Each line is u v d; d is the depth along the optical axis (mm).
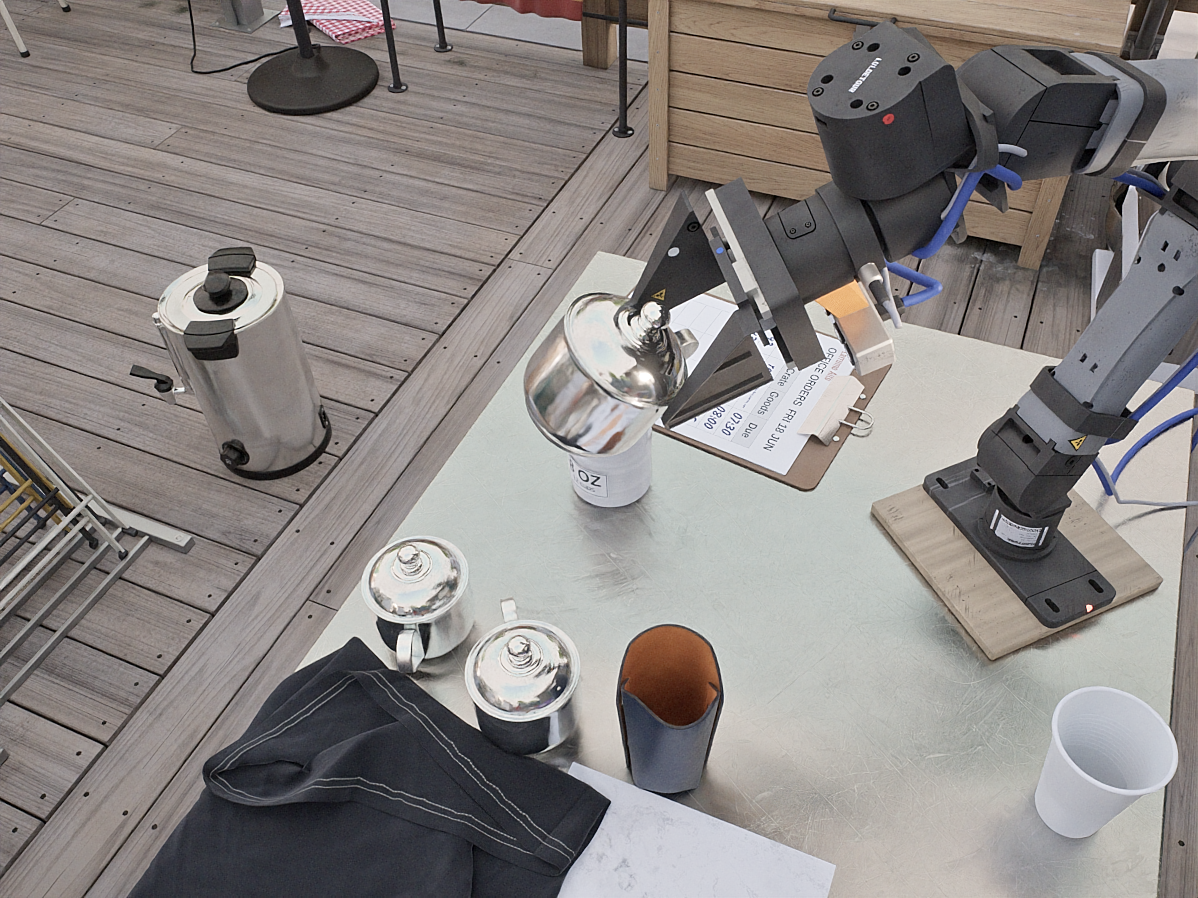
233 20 3710
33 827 1703
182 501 2183
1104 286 2340
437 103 3310
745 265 579
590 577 958
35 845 1683
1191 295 743
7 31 3765
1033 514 883
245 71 3499
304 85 3318
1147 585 919
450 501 1027
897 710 856
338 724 857
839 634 908
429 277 2688
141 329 2577
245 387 2028
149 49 3632
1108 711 752
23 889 1635
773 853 778
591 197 2919
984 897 752
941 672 879
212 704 1850
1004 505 902
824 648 899
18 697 1871
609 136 3141
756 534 987
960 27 2286
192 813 809
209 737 1806
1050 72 564
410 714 838
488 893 762
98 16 3830
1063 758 708
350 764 810
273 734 848
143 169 3090
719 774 823
